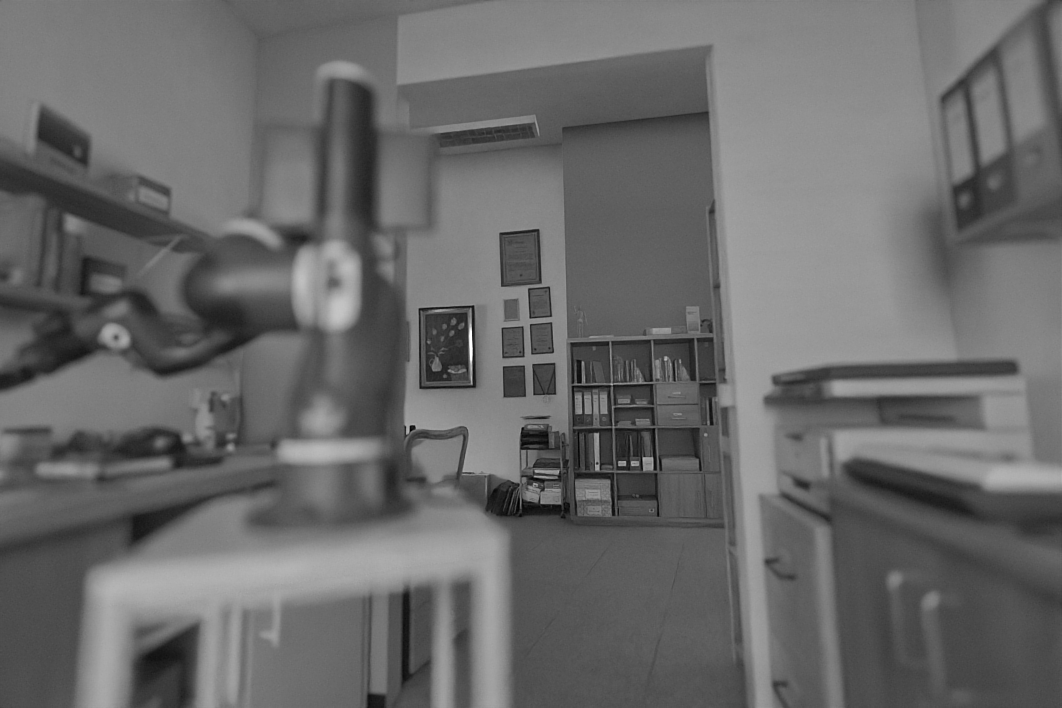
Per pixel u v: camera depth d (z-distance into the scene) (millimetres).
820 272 1557
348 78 659
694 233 4510
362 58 1931
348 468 578
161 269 1546
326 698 1392
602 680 1783
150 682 981
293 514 560
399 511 590
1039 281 1178
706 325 4400
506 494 4464
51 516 691
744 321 1579
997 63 903
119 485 835
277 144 686
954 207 1031
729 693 1691
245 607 1100
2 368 883
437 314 5089
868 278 1532
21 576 672
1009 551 545
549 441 4428
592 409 4185
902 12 1606
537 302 4982
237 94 1896
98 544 774
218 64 1807
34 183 1101
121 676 404
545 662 1914
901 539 783
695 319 4194
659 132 4673
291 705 1242
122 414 1406
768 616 1422
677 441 4329
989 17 1301
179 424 1591
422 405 5072
